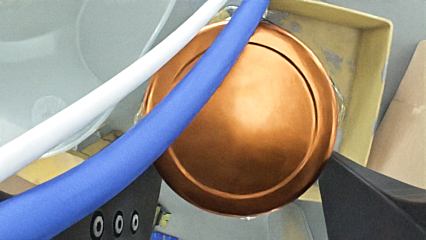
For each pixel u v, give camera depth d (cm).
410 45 29.3
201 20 6.5
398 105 27.6
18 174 25.5
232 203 10.4
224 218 34.0
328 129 10.0
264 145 10.2
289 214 30.5
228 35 7.0
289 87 10.0
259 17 7.8
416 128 22.6
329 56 30.0
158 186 13.9
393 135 26.0
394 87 30.1
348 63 29.9
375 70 24.7
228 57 6.7
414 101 24.6
